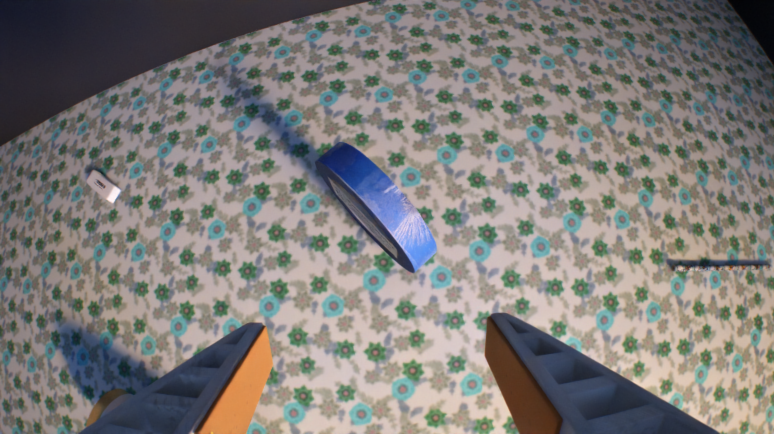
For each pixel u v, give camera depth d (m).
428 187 0.367
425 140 0.382
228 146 0.392
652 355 0.305
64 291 0.351
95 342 0.333
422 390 0.312
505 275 0.338
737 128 0.374
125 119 0.416
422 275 0.342
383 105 0.397
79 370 0.324
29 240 0.374
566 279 0.334
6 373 0.321
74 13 0.306
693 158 0.364
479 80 0.402
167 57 0.429
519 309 0.328
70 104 0.427
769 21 0.384
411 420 0.304
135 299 0.346
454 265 0.344
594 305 0.324
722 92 0.391
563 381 0.071
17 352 0.329
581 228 0.347
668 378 0.296
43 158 0.410
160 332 0.335
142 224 0.371
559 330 0.320
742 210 0.341
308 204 0.368
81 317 0.342
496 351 0.088
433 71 0.408
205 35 0.419
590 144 0.374
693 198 0.349
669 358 0.302
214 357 0.080
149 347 0.331
